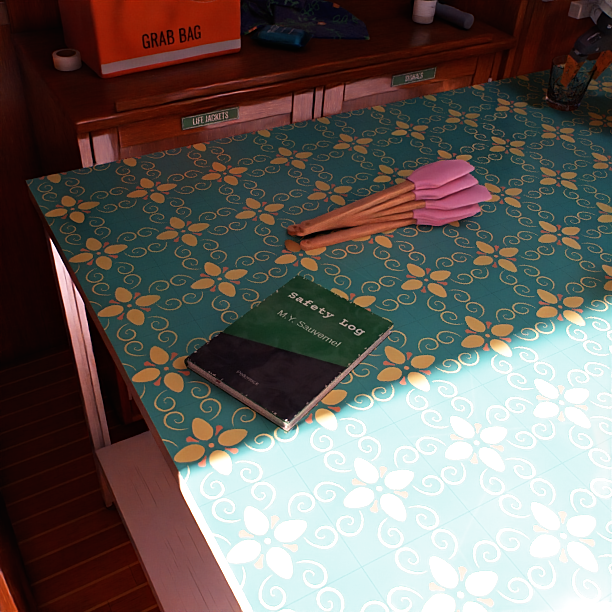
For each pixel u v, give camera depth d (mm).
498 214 1116
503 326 911
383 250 1028
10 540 1522
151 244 1015
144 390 801
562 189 1184
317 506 694
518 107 1425
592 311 942
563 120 1388
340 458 740
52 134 1449
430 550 663
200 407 785
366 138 1294
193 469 721
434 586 636
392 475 726
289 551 656
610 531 687
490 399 813
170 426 763
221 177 1166
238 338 849
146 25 1346
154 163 1192
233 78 1381
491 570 650
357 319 885
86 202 1092
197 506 689
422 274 988
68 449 1798
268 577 636
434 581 640
